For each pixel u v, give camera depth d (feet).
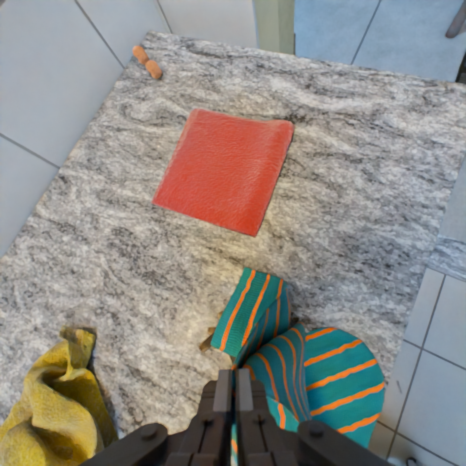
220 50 1.244
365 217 0.871
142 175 1.129
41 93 1.081
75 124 1.257
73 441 0.845
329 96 1.037
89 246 1.083
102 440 0.812
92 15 1.144
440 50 4.035
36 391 0.781
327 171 0.948
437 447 2.714
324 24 4.692
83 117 1.279
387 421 2.870
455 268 3.148
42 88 1.078
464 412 2.748
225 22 1.294
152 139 1.176
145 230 1.045
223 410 0.305
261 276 0.866
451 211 3.342
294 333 0.700
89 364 0.935
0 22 0.886
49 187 1.231
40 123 1.119
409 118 0.937
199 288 0.927
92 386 0.902
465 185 3.396
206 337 0.872
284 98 1.082
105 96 1.341
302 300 0.840
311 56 4.549
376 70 1.024
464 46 3.966
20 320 1.053
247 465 0.223
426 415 2.812
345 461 0.224
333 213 0.899
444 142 0.885
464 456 2.637
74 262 1.077
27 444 0.779
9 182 1.099
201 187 1.024
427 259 0.796
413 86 0.970
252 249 0.925
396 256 0.816
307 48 4.620
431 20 4.226
